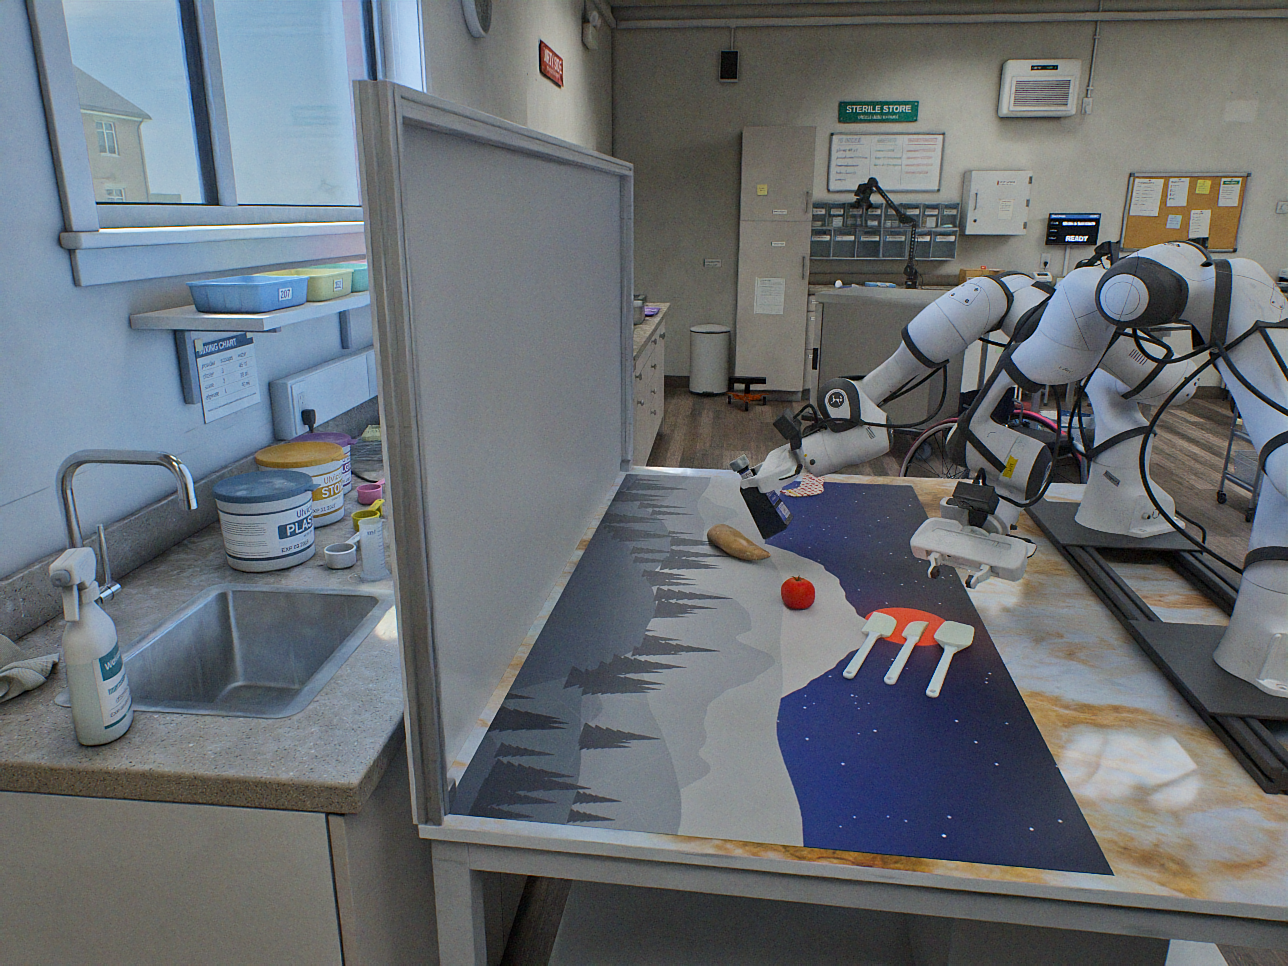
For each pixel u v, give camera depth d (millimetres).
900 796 1133
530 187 1468
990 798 1129
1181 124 7020
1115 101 7020
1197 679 1327
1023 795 1135
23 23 1295
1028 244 7380
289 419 2033
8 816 1031
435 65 3060
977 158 7234
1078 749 1234
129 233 1483
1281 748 1167
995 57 7015
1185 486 5150
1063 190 7238
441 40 3114
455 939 1135
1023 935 1301
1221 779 1170
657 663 1464
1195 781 1165
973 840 1054
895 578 1805
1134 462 1894
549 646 1520
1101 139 7106
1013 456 1594
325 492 1746
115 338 1509
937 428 4297
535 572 1610
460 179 1135
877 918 1685
